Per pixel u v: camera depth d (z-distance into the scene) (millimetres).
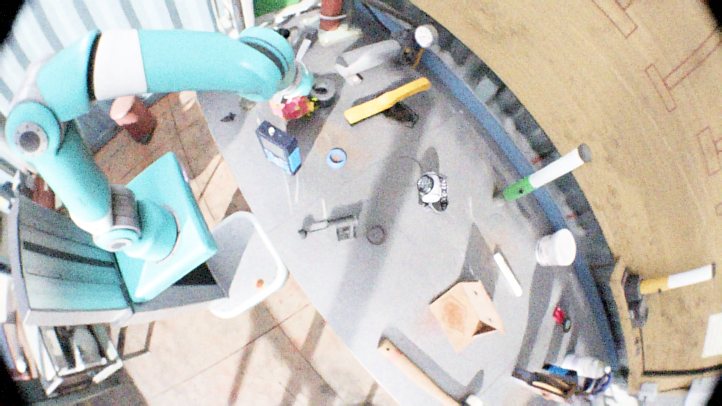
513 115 649
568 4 263
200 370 1040
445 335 508
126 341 945
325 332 1263
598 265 583
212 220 1326
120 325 348
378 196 578
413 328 503
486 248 588
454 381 475
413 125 654
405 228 566
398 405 1181
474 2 442
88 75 86
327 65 673
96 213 204
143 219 354
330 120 616
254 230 1126
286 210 532
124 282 384
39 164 80
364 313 497
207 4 1109
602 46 259
